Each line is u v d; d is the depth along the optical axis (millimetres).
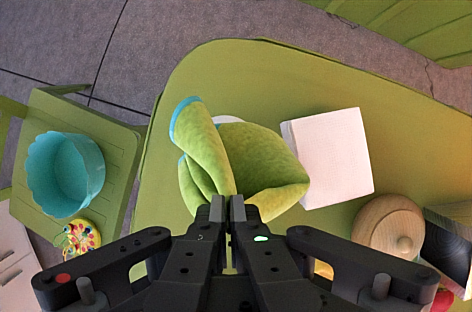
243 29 1093
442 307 466
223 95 422
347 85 444
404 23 974
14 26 921
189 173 235
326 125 362
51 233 649
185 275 74
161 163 419
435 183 479
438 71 1214
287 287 68
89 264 78
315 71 435
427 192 478
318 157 360
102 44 1019
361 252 100
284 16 1108
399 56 1183
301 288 68
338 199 372
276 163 243
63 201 614
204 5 1063
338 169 367
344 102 445
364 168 375
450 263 467
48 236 648
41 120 619
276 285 69
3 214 847
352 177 373
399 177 468
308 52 447
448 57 1075
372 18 1040
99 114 663
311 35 1129
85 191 654
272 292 66
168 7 1044
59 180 640
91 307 69
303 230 113
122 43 1033
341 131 365
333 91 442
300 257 111
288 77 432
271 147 263
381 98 453
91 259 81
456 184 486
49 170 612
